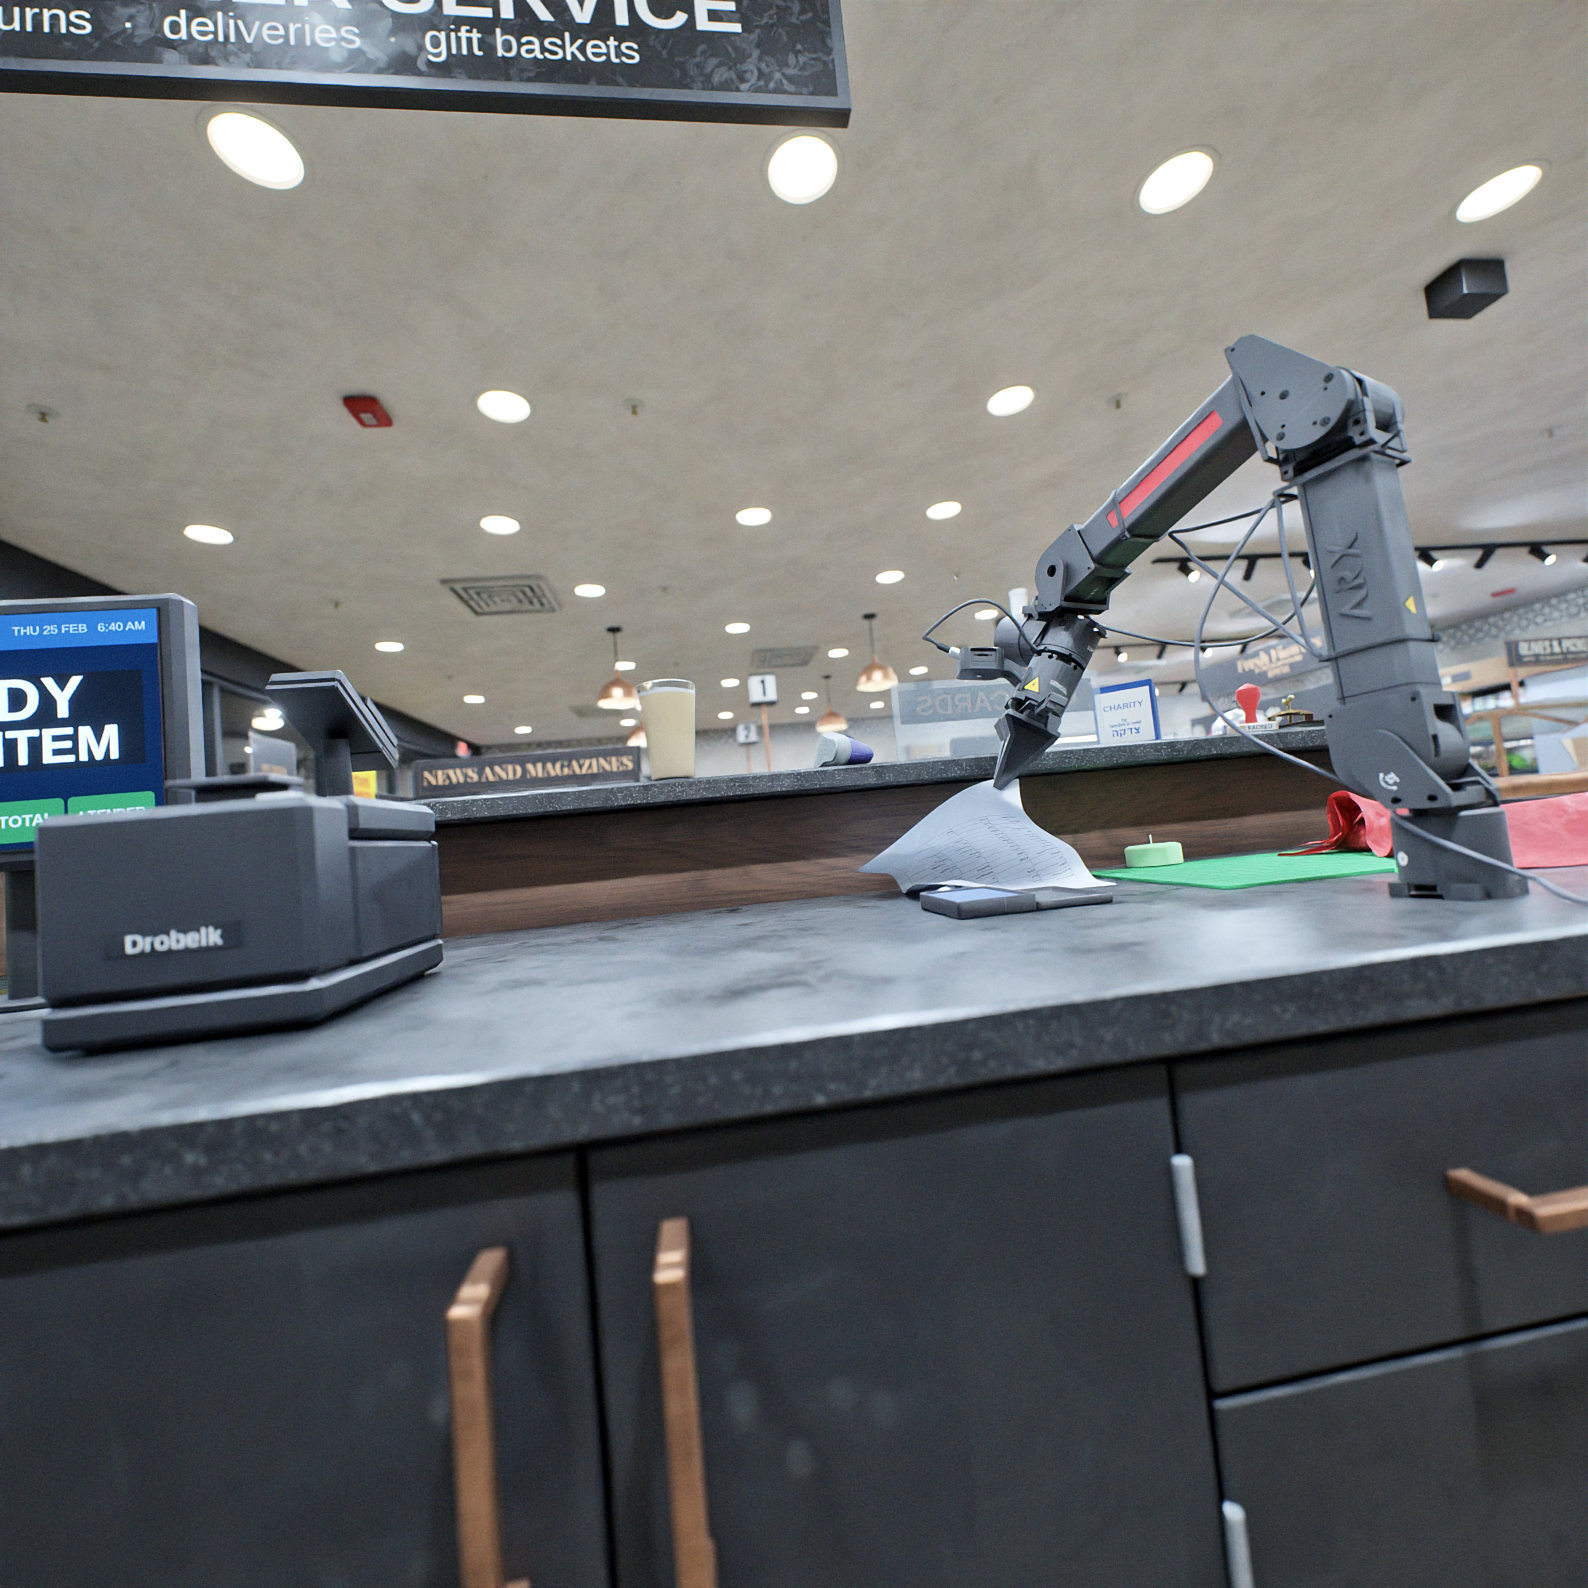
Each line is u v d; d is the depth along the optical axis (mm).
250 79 931
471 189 1837
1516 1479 340
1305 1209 335
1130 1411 318
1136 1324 321
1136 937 444
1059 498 3981
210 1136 272
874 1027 308
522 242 2009
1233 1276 328
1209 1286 327
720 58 1019
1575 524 5237
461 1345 249
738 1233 301
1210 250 2279
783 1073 302
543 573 4343
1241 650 8003
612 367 2561
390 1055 328
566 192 1871
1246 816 1028
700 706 8972
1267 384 540
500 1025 368
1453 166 2050
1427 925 397
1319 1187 337
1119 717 1123
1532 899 445
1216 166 1972
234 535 3509
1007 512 4100
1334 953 352
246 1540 270
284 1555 271
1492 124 1928
